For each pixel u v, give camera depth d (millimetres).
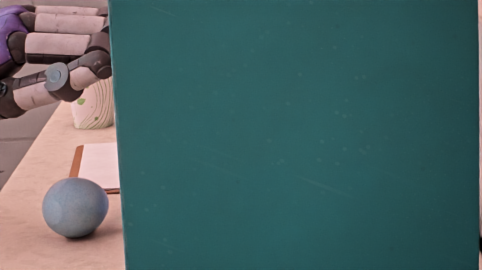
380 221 1015
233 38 982
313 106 994
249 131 998
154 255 1019
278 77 989
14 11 1320
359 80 990
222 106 993
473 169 1007
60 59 1280
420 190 1010
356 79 990
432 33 983
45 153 1681
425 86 992
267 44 983
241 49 984
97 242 1317
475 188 1011
